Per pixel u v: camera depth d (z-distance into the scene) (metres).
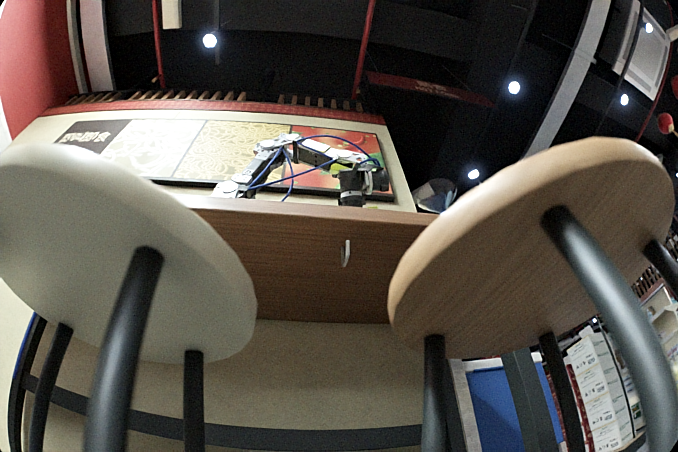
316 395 0.711
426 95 2.674
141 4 1.665
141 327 0.136
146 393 0.628
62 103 1.793
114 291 0.210
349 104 2.172
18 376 0.461
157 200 0.164
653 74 1.798
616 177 0.143
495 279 0.213
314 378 0.742
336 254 0.635
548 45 2.218
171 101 1.765
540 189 0.151
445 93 1.788
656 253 0.186
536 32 2.144
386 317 0.850
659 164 0.138
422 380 0.771
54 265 0.185
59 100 1.744
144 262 0.162
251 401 0.674
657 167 0.136
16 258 0.179
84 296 0.217
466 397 0.740
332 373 0.759
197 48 2.246
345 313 0.821
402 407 0.712
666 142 2.520
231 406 0.655
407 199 1.336
